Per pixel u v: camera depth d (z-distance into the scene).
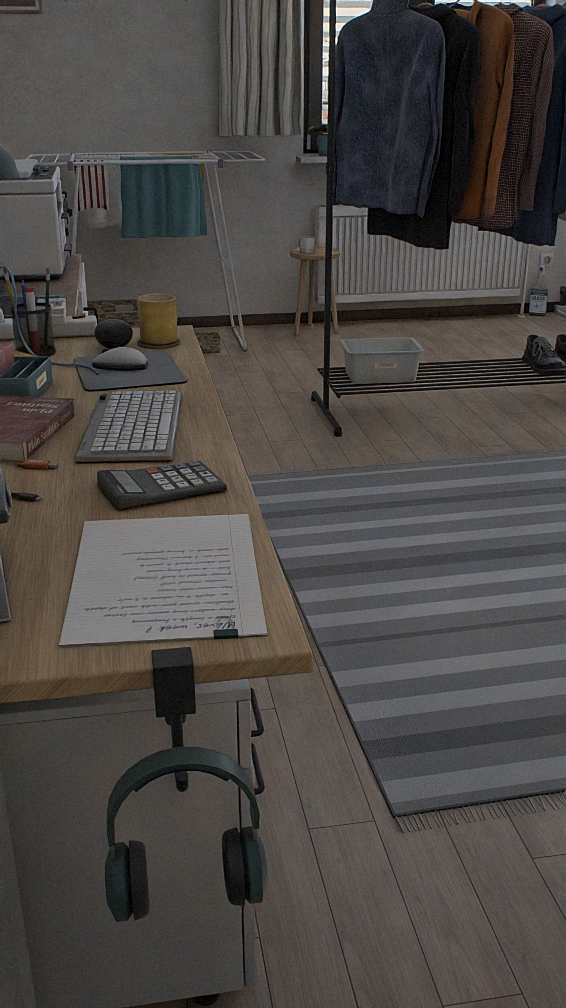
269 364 4.612
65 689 0.938
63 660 0.958
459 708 2.109
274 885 1.659
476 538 2.877
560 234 5.426
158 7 4.634
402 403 4.066
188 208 4.599
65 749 1.187
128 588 1.085
